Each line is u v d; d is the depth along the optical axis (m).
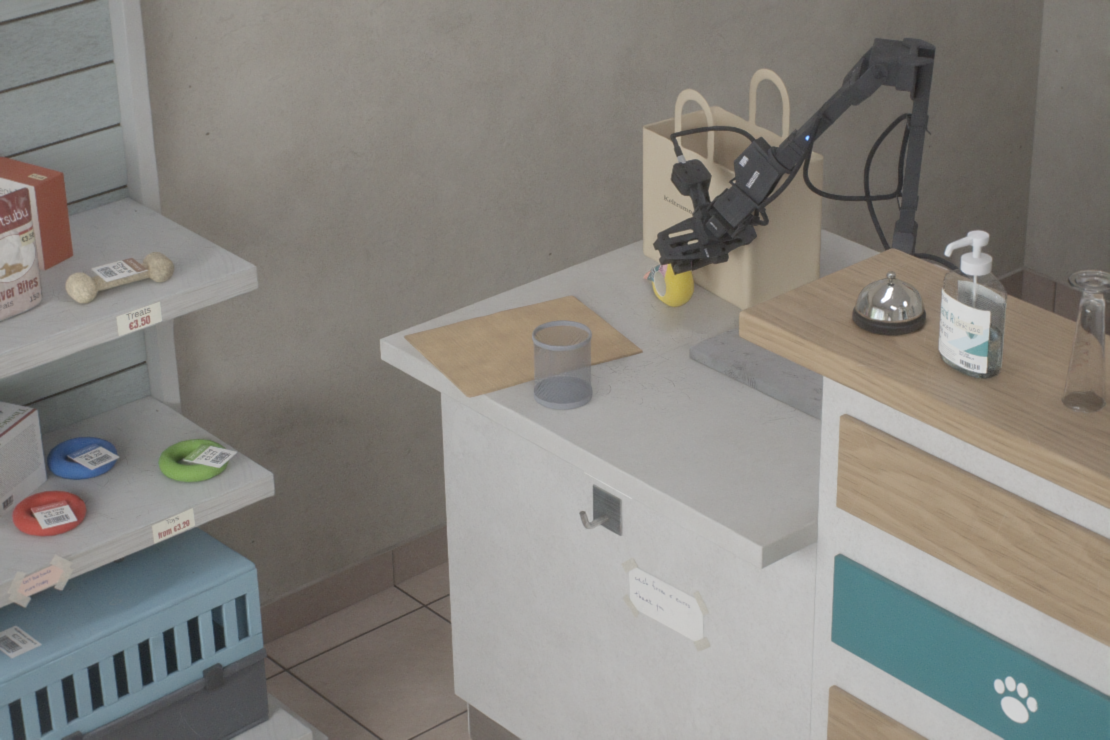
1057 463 2.541
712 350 3.460
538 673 3.698
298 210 3.942
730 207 3.381
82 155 3.608
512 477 3.582
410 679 4.110
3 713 3.433
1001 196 5.200
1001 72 5.051
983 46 4.981
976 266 2.649
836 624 3.093
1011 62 5.062
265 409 4.041
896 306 2.784
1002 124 5.114
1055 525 2.738
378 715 4.019
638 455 3.231
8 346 3.242
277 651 4.193
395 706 4.041
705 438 3.269
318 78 3.877
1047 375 2.701
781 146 3.339
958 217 5.124
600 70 4.284
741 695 3.317
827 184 4.803
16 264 3.288
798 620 3.169
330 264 4.027
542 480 3.524
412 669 4.136
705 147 3.795
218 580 3.634
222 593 3.646
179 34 3.674
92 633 3.509
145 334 3.795
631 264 3.768
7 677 3.418
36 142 3.548
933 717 3.023
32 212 3.417
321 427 4.138
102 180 3.647
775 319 2.839
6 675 3.419
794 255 3.622
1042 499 2.758
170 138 3.728
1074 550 2.728
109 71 3.589
